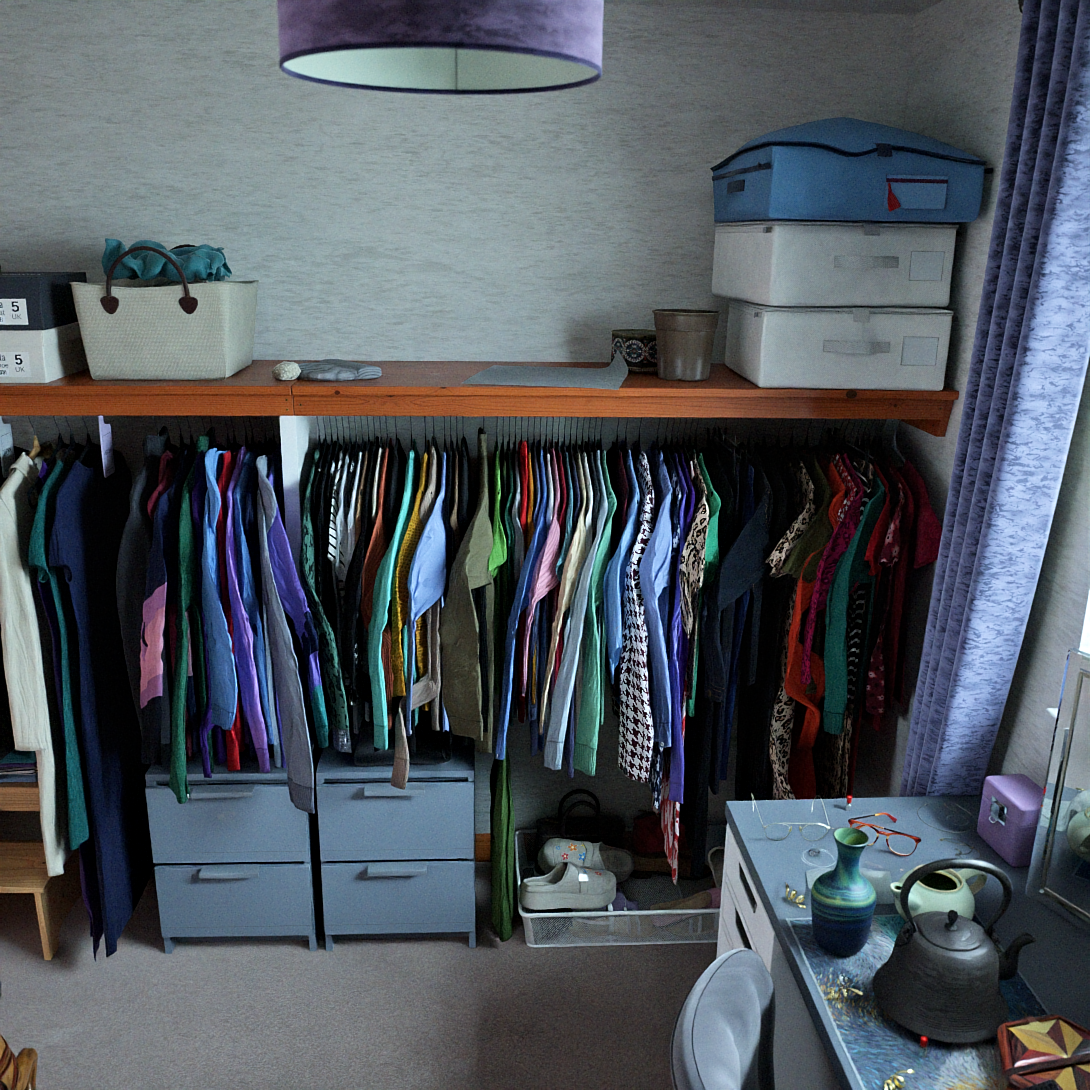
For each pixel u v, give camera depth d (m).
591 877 2.851
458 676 2.440
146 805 2.929
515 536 2.443
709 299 2.813
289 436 2.388
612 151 2.690
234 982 2.693
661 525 2.430
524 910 2.999
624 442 2.600
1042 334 1.783
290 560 2.369
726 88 2.663
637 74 2.640
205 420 2.822
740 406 2.412
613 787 3.217
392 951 2.826
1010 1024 1.486
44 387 2.285
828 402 2.422
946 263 2.353
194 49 2.560
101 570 2.571
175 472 2.442
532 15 0.911
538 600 2.462
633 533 2.434
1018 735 2.155
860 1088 1.432
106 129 2.600
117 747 2.677
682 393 2.377
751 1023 1.621
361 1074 2.403
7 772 2.754
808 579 2.479
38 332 2.290
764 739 2.721
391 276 2.746
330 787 2.660
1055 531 2.015
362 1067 2.424
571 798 3.219
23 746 2.435
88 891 2.649
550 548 2.431
